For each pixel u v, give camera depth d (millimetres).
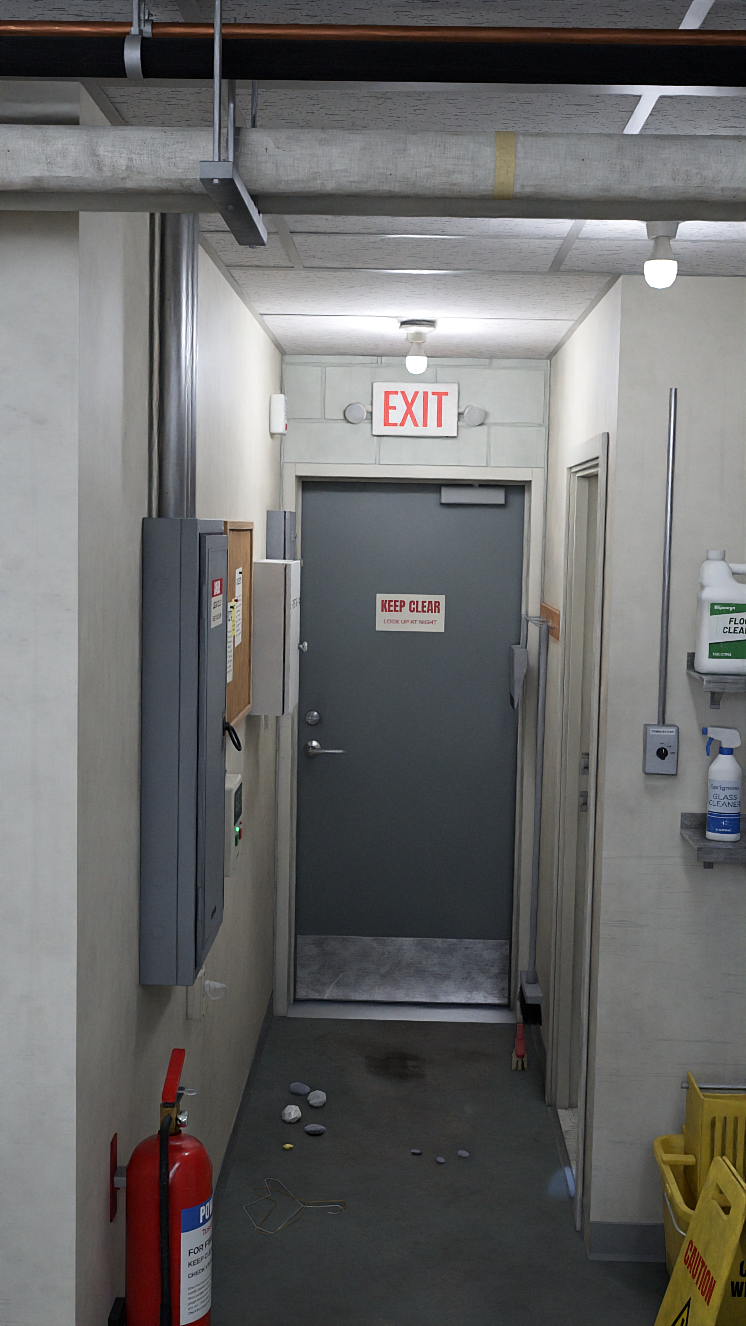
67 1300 2229
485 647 5593
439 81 1708
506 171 1826
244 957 4544
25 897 2179
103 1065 2405
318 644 5606
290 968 5672
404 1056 5171
